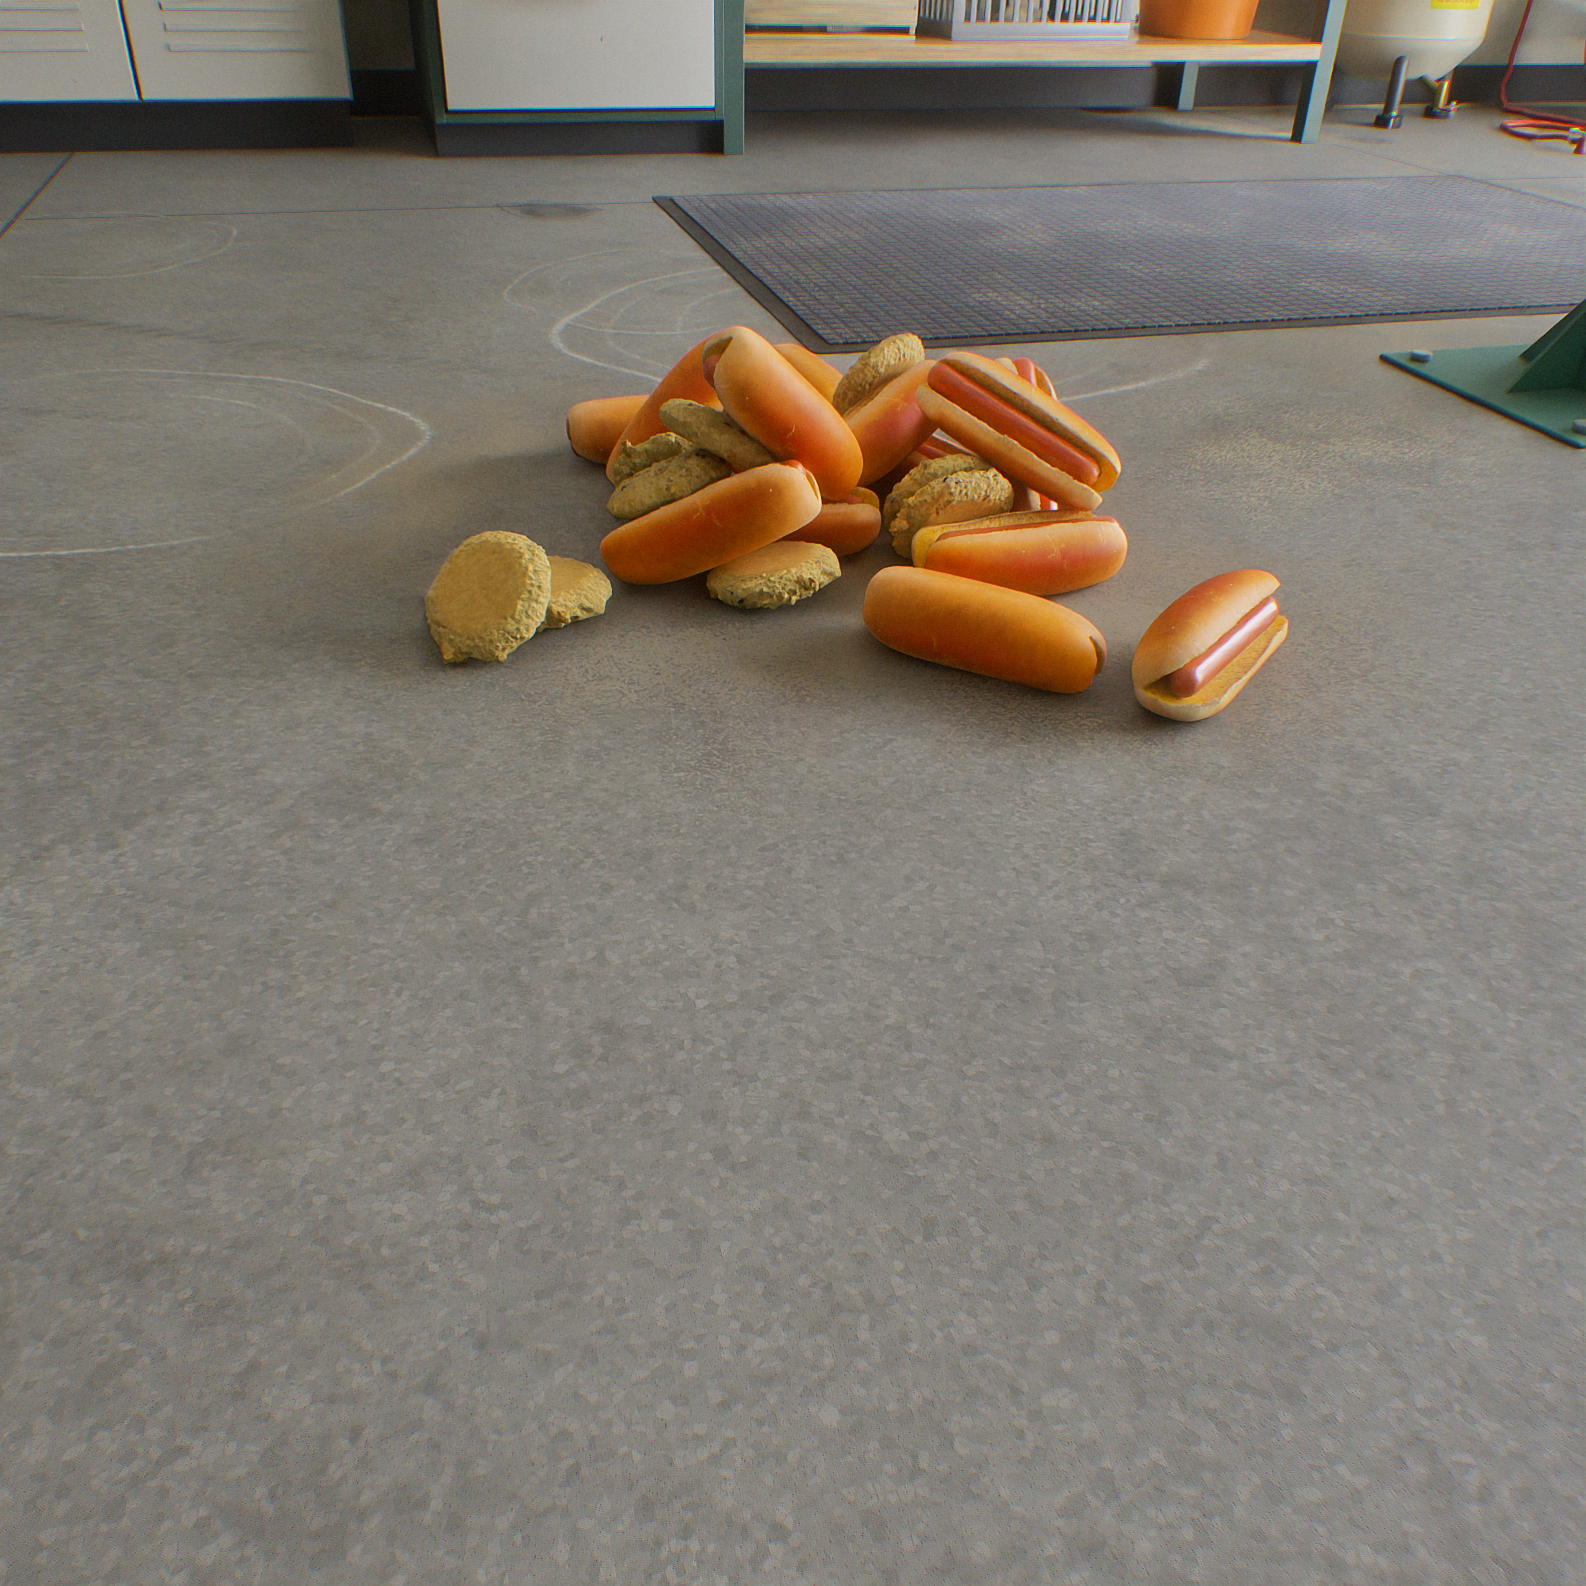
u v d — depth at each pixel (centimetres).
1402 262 190.8
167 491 111.1
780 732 81.5
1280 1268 50.4
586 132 251.2
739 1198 52.5
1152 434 128.5
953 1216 52.0
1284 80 335.3
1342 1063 59.3
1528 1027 61.5
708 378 89.8
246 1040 59.0
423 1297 48.5
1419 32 298.3
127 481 112.7
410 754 78.6
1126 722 83.5
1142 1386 46.2
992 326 157.6
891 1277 49.6
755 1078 57.8
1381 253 195.4
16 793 74.3
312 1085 56.9
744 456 93.6
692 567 93.8
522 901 67.5
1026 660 83.9
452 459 118.5
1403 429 131.4
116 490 111.0
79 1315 47.6
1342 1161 54.7
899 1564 41.1
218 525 105.5
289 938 64.7
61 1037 58.9
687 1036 59.8
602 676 86.8
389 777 76.5
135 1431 44.1
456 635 87.1
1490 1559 41.7
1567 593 100.7
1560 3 345.2
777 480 90.8
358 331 151.5
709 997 61.9
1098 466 97.4
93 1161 53.3
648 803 74.9
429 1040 59.2
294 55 240.3
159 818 72.7
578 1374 46.1
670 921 66.4
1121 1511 42.6
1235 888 69.7
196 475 114.2
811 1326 47.9
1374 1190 53.5
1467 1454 44.5
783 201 217.7
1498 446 127.9
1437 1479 43.7
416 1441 44.0
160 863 69.4
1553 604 99.1
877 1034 60.2
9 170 227.2
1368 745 81.9
